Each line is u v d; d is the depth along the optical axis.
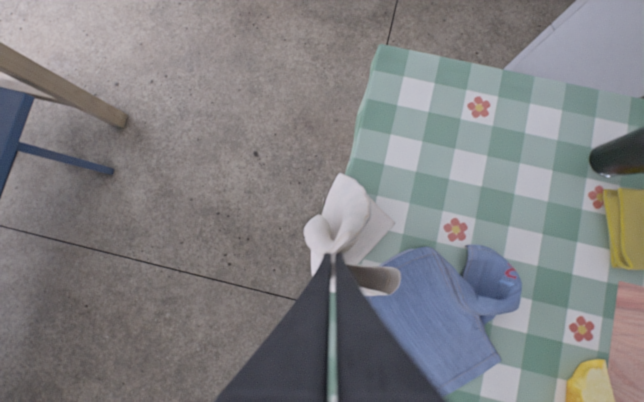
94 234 1.264
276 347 0.070
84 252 1.256
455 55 1.325
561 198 0.500
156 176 1.287
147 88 1.334
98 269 1.247
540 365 0.471
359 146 0.517
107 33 1.368
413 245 0.496
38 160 1.305
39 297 1.238
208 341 1.206
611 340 0.473
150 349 1.207
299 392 0.057
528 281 0.486
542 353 0.473
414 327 0.478
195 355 1.201
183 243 1.253
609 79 0.856
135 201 1.277
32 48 1.366
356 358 0.066
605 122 0.514
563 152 0.509
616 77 0.837
